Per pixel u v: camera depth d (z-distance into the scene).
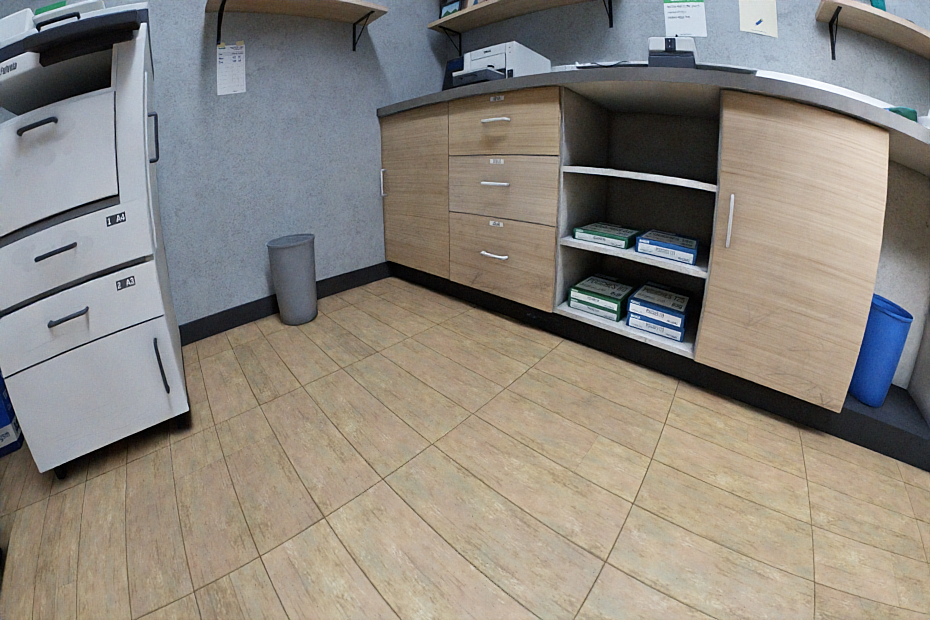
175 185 1.170
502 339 1.426
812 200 0.605
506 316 1.637
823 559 0.358
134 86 0.544
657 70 0.852
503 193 1.424
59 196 0.433
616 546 0.578
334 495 0.716
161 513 0.559
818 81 0.732
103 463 0.617
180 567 0.463
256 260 1.553
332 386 1.116
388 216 2.046
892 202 0.538
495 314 1.660
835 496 0.469
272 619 0.435
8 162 0.280
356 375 1.182
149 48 0.665
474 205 1.551
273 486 0.714
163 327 0.728
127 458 0.668
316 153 1.681
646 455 0.794
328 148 1.726
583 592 0.504
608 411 0.976
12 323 0.346
